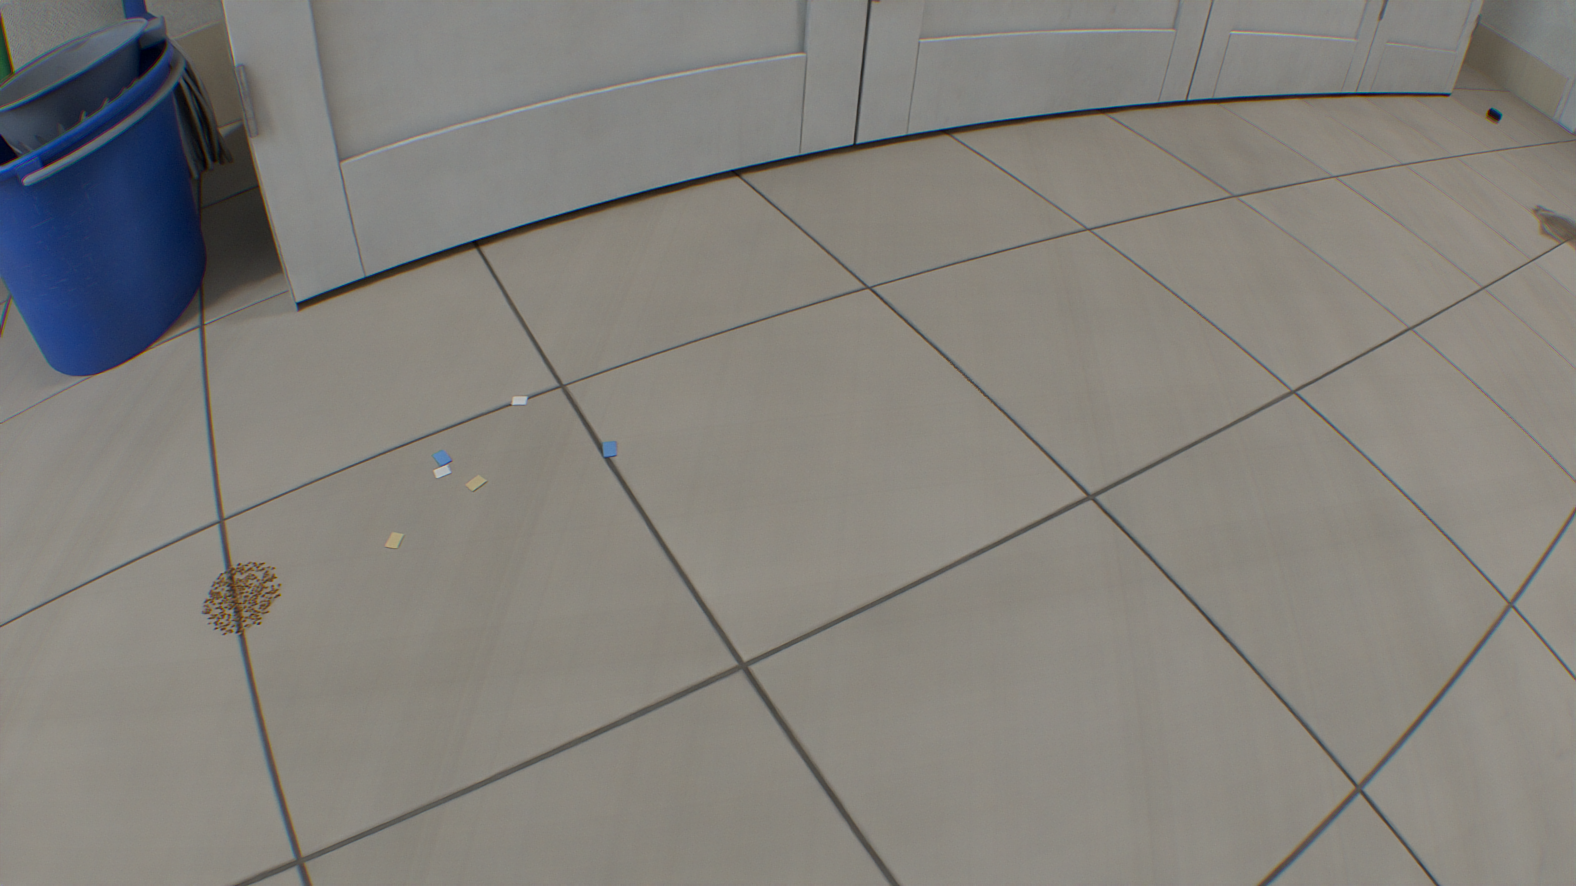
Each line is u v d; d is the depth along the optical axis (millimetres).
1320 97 1489
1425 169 1330
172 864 443
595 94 816
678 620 596
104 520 612
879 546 647
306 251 755
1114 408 765
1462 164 1411
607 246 879
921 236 924
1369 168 1264
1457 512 719
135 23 702
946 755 544
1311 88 1439
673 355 770
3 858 415
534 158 831
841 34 908
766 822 509
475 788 509
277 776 496
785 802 518
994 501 682
